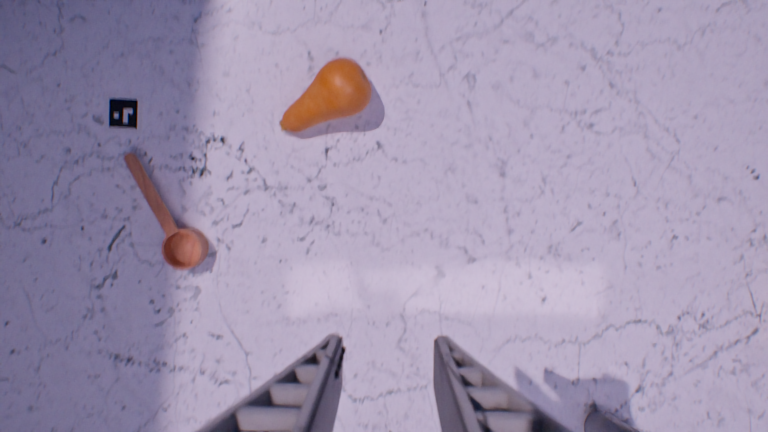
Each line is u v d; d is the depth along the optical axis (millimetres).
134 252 637
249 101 618
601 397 638
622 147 613
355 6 607
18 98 625
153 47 616
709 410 636
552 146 614
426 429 646
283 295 637
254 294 637
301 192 626
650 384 635
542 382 638
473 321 634
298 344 641
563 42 604
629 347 632
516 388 639
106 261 638
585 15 601
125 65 618
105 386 652
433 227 626
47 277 642
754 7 596
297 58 613
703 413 636
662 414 638
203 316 641
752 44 600
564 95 609
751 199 614
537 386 639
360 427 648
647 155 613
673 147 611
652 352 632
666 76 605
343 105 560
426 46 608
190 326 643
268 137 621
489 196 621
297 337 641
